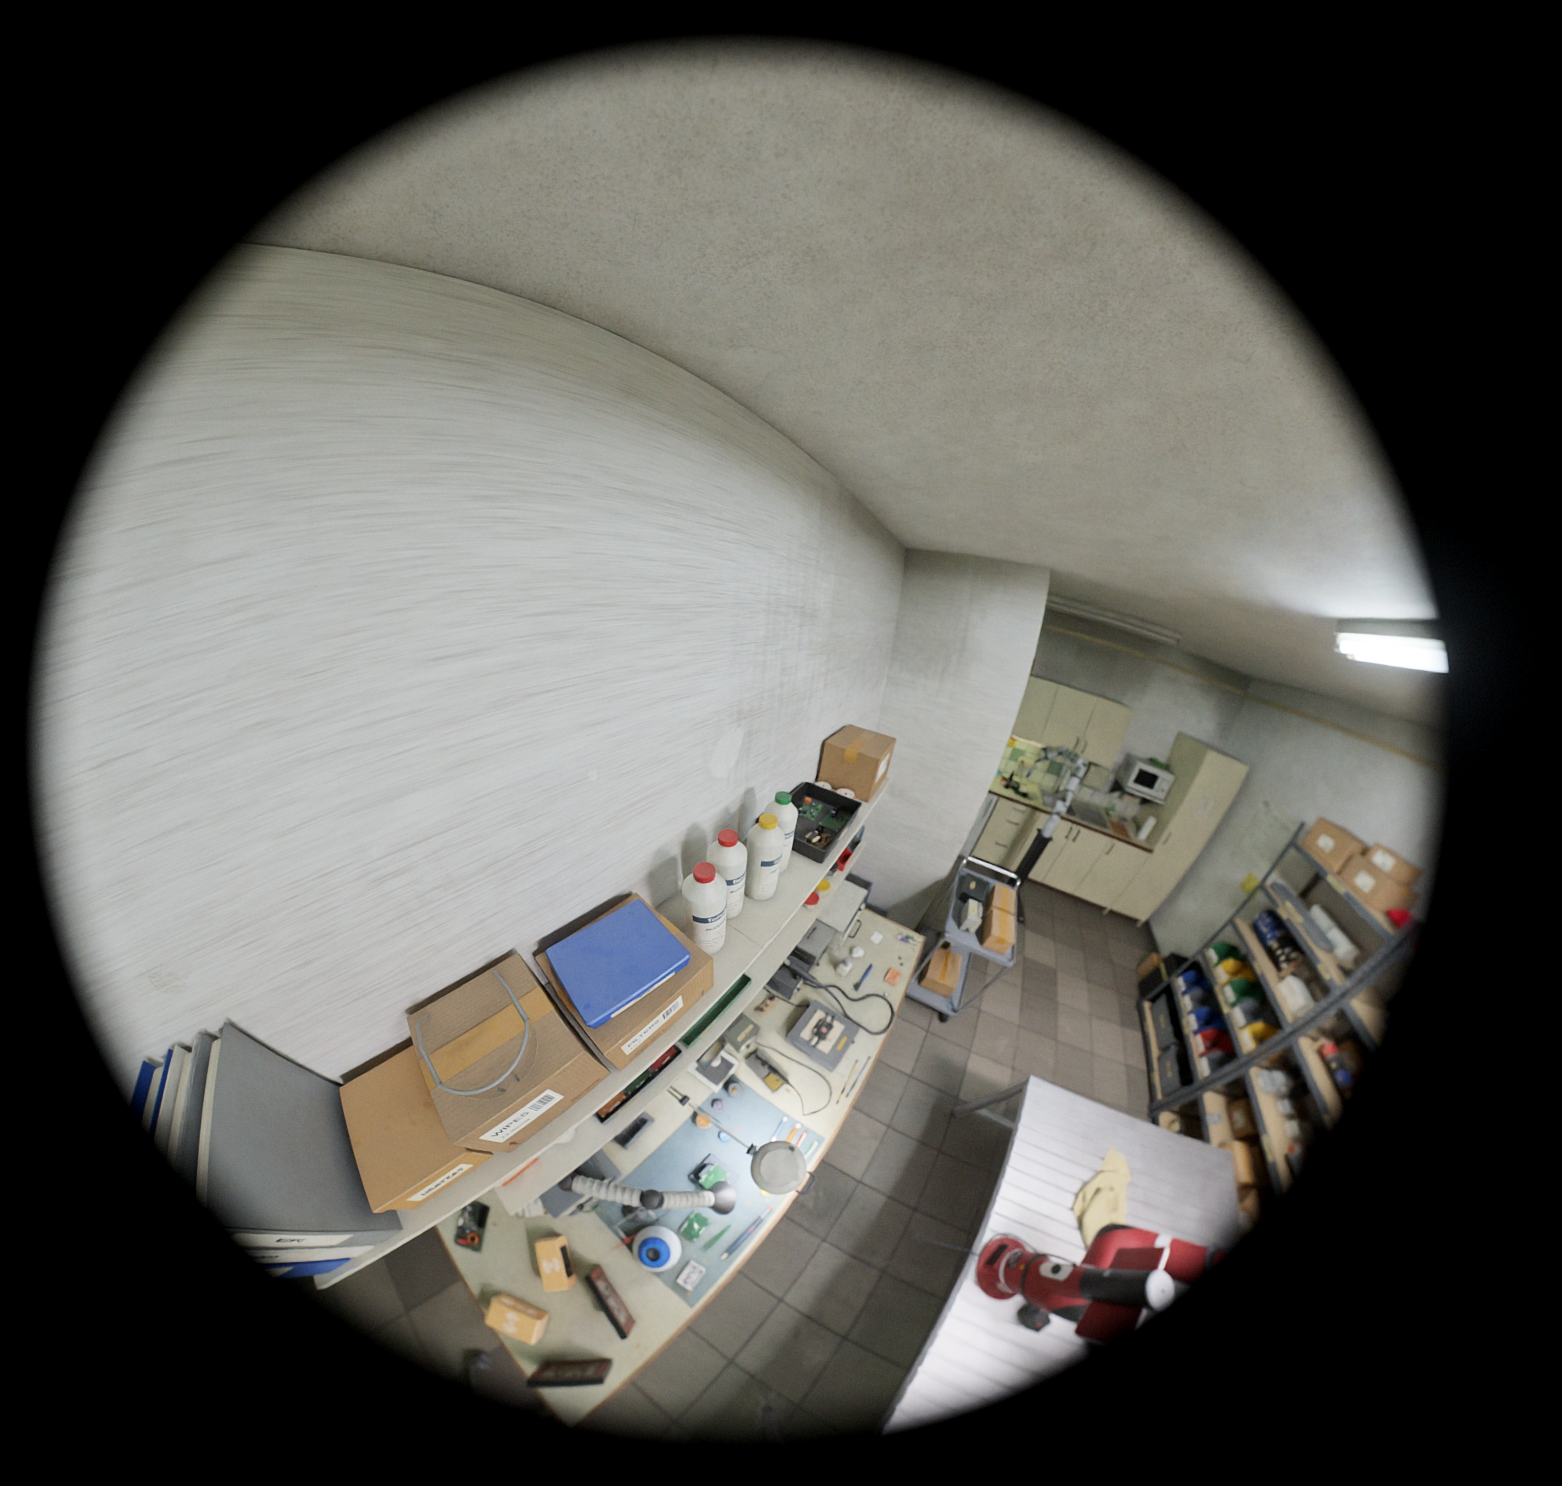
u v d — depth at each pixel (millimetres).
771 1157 475
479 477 228
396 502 176
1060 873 2272
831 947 1399
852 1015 1085
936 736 1727
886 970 1275
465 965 354
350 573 167
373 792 235
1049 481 434
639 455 357
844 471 709
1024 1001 1491
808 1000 1162
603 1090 335
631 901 591
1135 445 200
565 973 401
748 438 485
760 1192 478
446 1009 288
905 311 174
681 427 381
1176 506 253
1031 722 2426
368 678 211
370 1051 209
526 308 151
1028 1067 1069
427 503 200
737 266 144
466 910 350
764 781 949
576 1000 365
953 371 250
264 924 123
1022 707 2452
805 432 530
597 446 309
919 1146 847
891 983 1199
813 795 1170
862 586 1127
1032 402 243
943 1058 1285
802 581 788
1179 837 1411
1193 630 865
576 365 232
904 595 1604
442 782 302
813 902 1148
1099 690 2105
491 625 304
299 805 167
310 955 165
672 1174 522
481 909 370
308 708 166
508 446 234
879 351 254
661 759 595
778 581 708
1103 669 2032
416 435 159
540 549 316
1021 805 2451
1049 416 253
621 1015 382
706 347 283
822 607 916
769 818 692
